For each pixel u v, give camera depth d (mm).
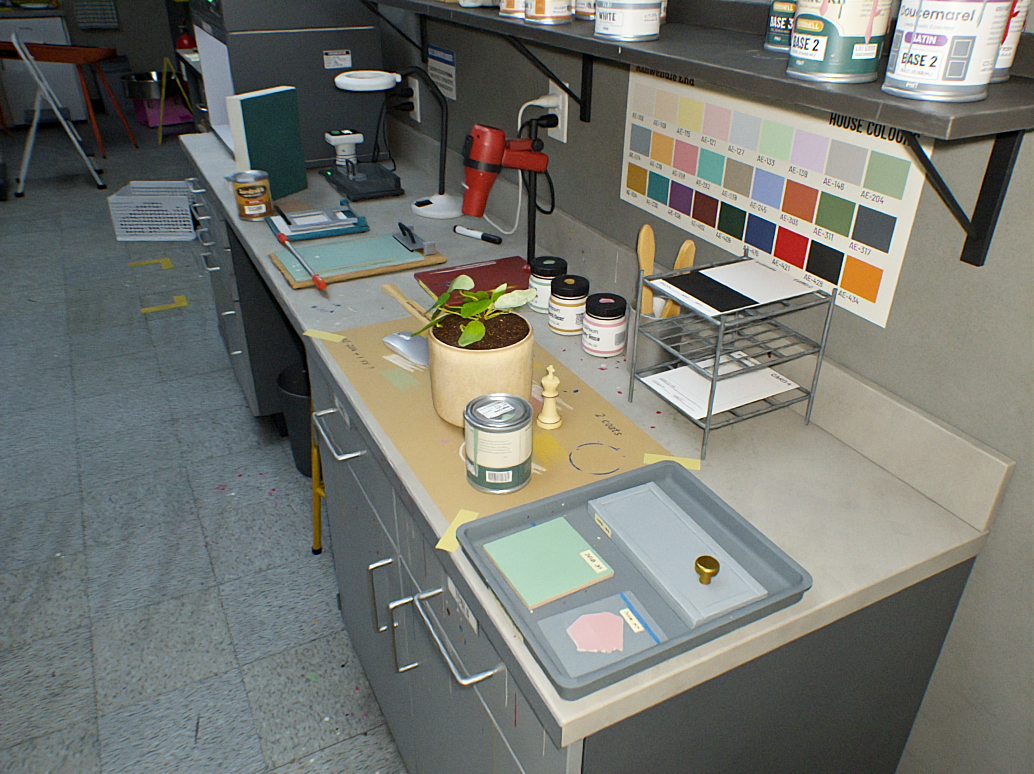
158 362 3212
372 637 1582
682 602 831
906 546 943
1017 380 903
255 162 1998
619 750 805
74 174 5590
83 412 2879
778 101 1123
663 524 946
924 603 985
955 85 683
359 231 1875
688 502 1005
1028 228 855
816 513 995
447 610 1038
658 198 1416
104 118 7193
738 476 1060
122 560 2214
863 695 1023
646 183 1437
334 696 1831
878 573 903
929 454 1006
